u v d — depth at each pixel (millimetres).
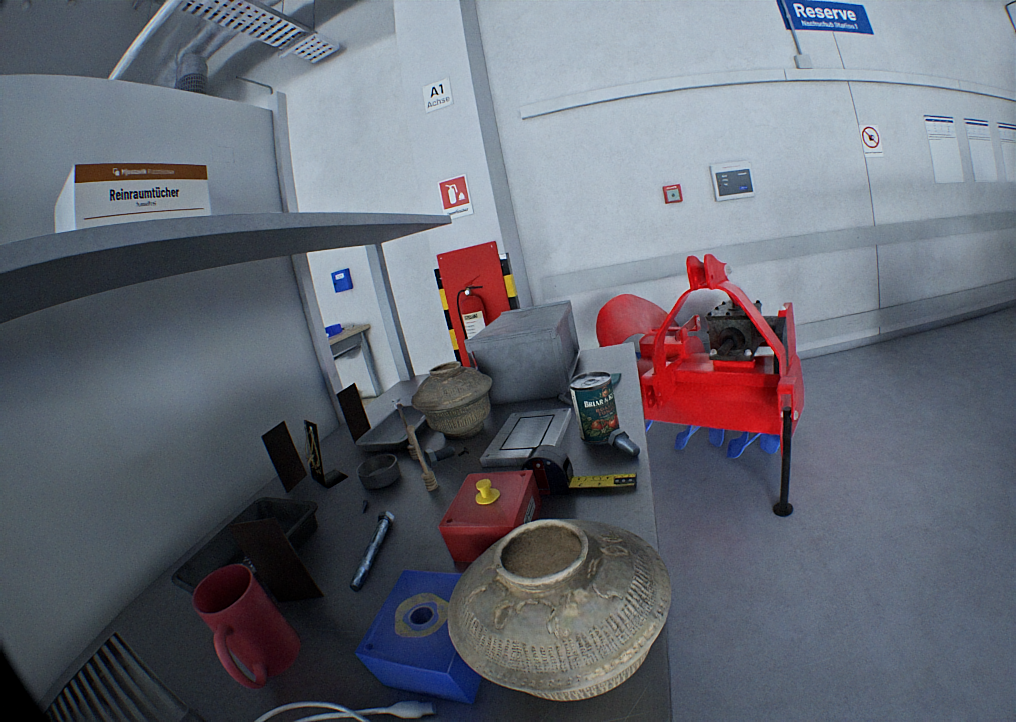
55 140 196
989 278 2486
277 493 587
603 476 521
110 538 262
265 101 2821
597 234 2847
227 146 632
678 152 2650
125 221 250
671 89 2500
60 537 162
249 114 689
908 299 2665
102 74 1580
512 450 626
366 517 507
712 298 2864
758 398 1594
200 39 1841
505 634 193
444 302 2604
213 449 543
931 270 2578
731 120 2548
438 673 211
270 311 765
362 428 810
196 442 507
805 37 2295
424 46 2213
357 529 478
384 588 363
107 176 215
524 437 664
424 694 226
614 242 2848
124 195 244
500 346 834
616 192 2764
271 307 769
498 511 411
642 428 648
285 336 804
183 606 272
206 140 568
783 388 1297
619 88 2535
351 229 696
